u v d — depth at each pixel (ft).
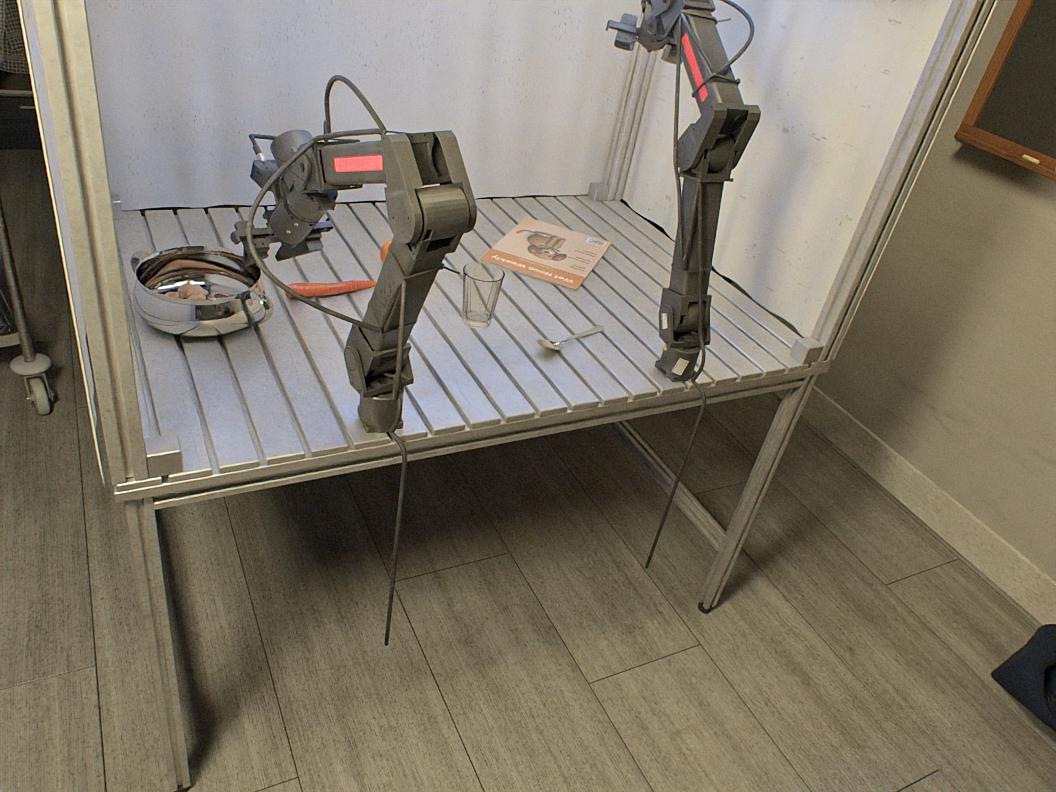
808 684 5.908
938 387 7.454
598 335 4.775
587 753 5.167
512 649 5.737
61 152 2.409
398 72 5.424
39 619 5.318
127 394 2.956
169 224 5.052
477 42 5.541
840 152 4.793
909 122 4.194
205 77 4.919
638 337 4.849
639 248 5.989
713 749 5.338
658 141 6.219
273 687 5.189
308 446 3.550
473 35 5.506
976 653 6.434
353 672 5.375
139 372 3.772
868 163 4.602
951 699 6.009
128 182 5.031
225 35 4.827
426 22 5.306
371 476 6.992
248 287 4.491
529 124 6.119
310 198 3.629
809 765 5.356
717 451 8.137
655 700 5.580
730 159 4.080
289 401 3.789
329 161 3.327
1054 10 6.132
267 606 5.698
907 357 7.705
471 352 4.388
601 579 6.434
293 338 4.216
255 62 4.987
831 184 4.887
